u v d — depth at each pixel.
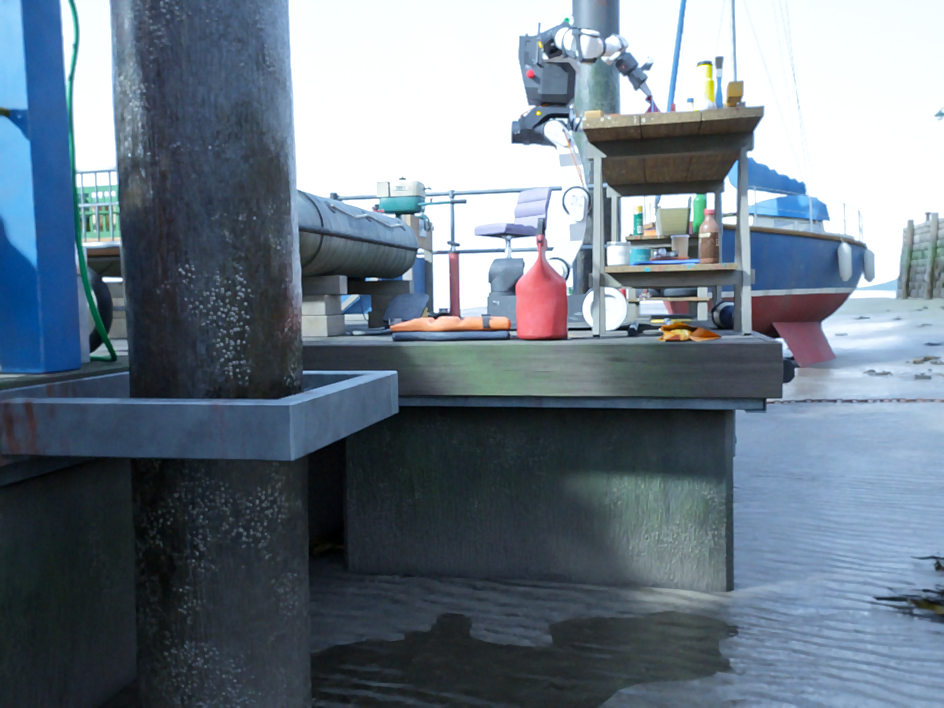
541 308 3.090
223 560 1.946
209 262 1.904
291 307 2.053
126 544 2.511
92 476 2.362
